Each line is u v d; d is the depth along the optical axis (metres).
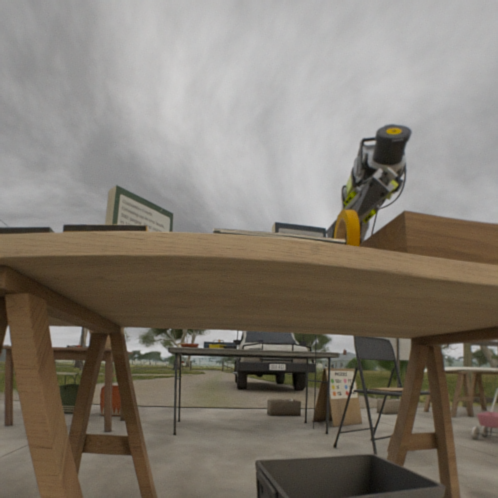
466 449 1.964
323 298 0.575
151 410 3.851
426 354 1.072
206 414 3.677
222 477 1.545
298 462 0.912
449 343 0.969
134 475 1.517
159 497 1.265
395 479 0.811
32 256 0.365
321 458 0.922
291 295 0.565
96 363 0.999
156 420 3.154
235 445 2.221
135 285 0.519
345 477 0.927
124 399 0.995
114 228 0.437
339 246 0.391
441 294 0.480
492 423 2.125
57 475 0.418
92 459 1.730
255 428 2.876
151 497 0.994
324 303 0.619
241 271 0.433
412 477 0.745
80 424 0.983
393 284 0.448
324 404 3.247
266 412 3.949
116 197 0.650
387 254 0.396
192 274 0.453
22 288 0.437
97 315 0.816
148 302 0.663
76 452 0.980
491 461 1.681
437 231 0.451
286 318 0.830
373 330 0.989
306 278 0.452
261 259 0.384
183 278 0.475
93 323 0.786
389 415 3.668
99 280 0.485
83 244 0.369
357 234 0.447
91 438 1.043
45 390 0.429
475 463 1.650
